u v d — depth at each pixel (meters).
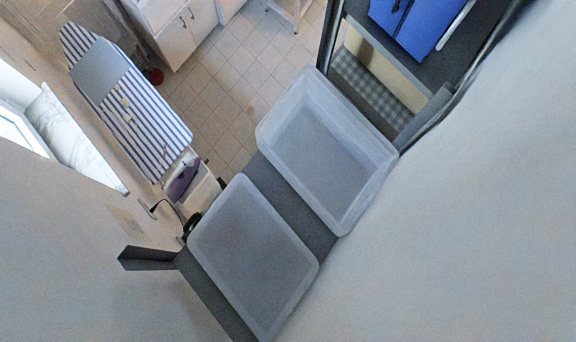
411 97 1.170
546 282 0.185
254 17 3.158
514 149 0.336
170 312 0.953
